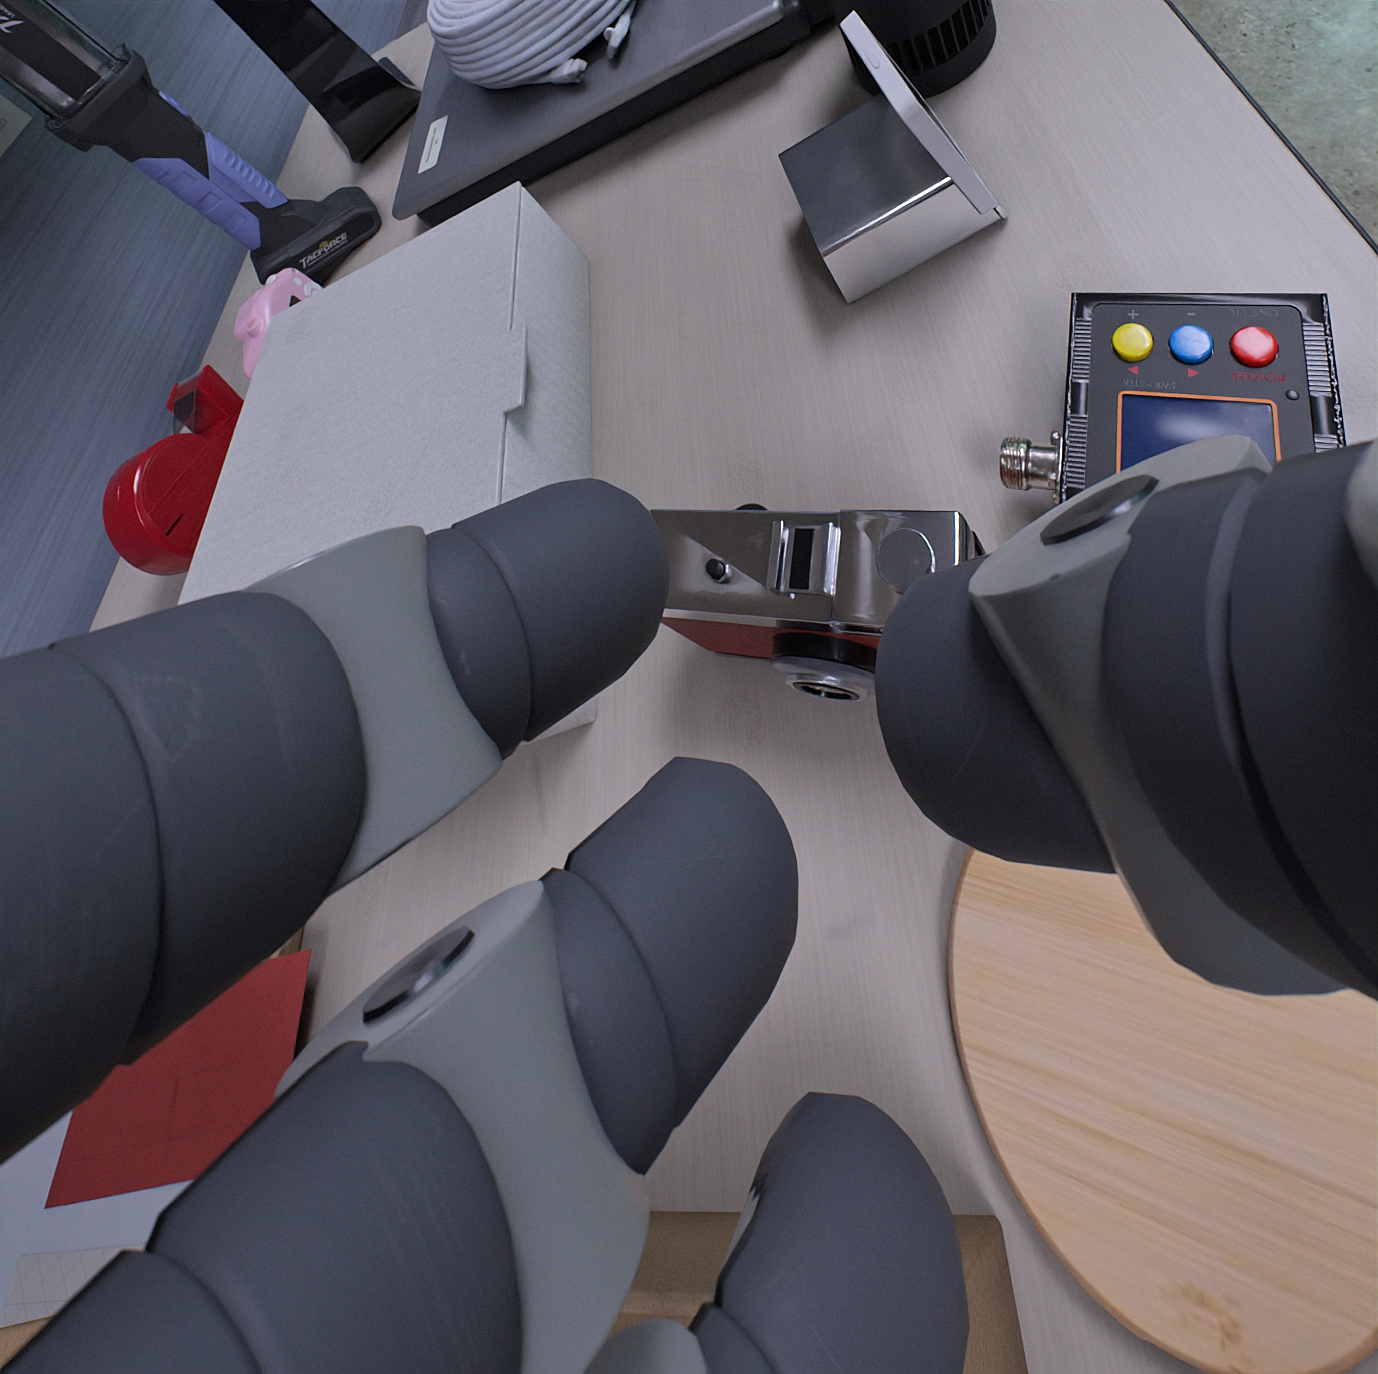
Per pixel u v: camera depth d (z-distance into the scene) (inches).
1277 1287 6.01
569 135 19.09
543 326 14.44
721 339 14.48
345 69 23.35
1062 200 12.76
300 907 2.01
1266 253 10.78
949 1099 7.66
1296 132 49.34
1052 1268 6.80
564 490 3.27
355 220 22.38
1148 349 9.38
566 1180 2.04
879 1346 2.30
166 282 24.19
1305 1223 6.11
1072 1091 7.05
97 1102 11.22
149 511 16.00
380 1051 2.00
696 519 9.71
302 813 1.97
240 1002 11.06
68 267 21.66
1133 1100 6.86
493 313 13.69
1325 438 8.12
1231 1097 6.62
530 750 11.71
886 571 8.09
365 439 13.38
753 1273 2.39
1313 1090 6.44
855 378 12.69
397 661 2.41
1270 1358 5.85
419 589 2.62
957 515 8.20
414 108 26.61
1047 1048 7.27
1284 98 51.02
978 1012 7.62
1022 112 14.18
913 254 12.96
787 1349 2.24
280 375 15.83
